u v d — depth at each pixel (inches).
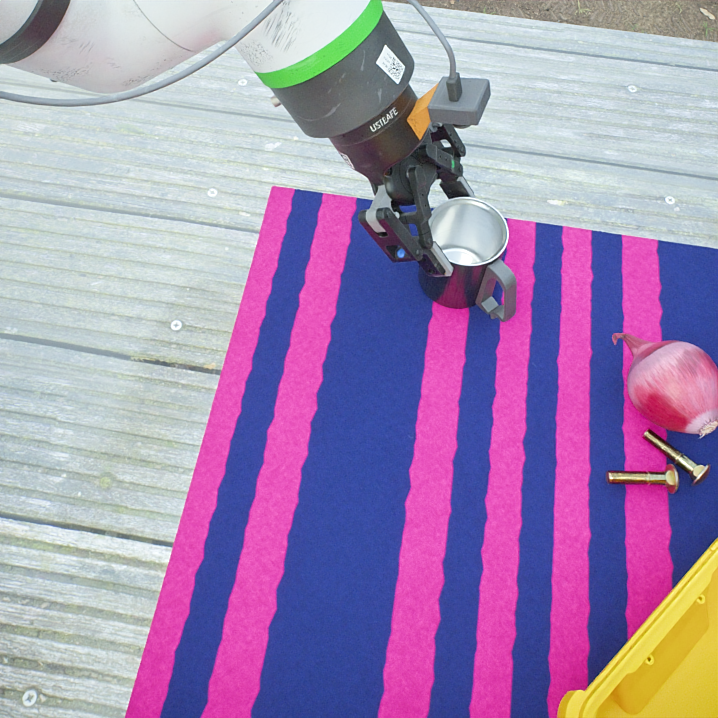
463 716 21.52
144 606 23.00
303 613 22.84
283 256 29.35
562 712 19.61
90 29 19.40
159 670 22.00
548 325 27.98
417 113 22.14
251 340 27.48
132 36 20.12
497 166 31.98
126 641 22.50
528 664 22.22
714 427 24.19
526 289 28.75
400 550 23.81
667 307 28.44
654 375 24.37
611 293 28.72
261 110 33.40
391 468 25.15
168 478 25.00
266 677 21.95
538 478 25.05
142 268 29.14
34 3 17.90
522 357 27.30
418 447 25.53
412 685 21.90
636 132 33.07
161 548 23.87
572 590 23.28
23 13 17.86
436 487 24.85
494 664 22.21
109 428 25.85
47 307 28.21
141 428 25.87
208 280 28.91
